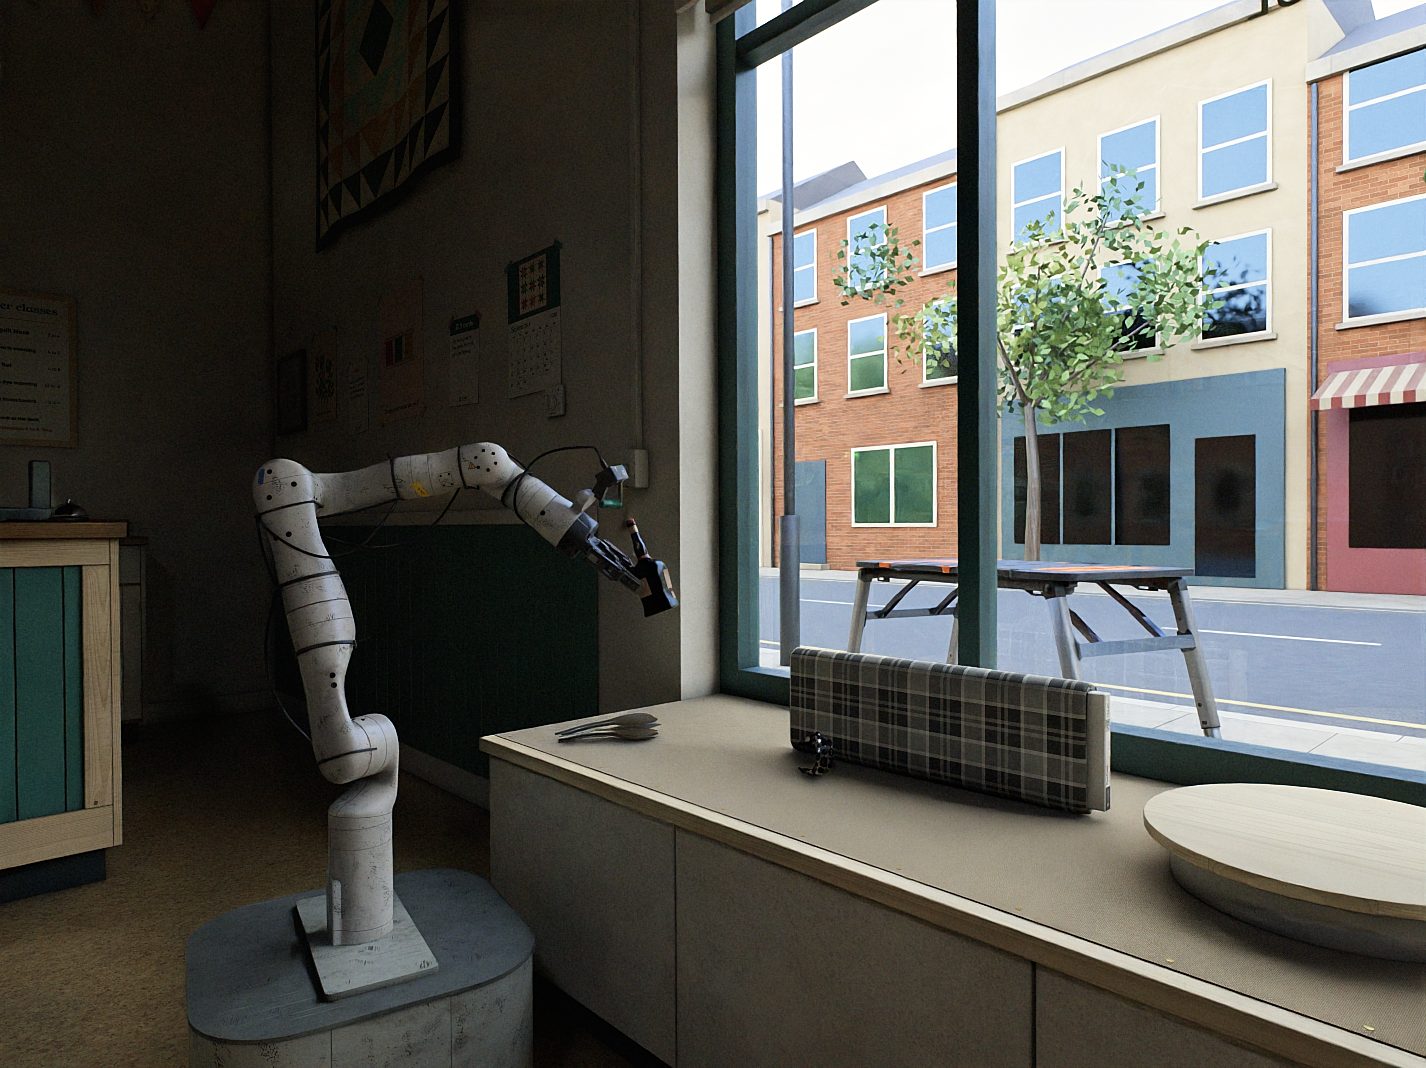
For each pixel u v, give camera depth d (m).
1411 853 0.957
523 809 1.707
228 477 4.410
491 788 1.800
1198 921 0.951
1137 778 1.486
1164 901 1.002
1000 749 1.366
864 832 1.232
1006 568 2.875
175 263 4.250
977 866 1.107
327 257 3.956
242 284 4.450
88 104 4.014
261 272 4.509
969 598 1.744
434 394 3.178
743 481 2.233
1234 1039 0.795
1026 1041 0.943
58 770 2.240
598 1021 1.595
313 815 2.855
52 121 3.925
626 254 2.331
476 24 2.919
